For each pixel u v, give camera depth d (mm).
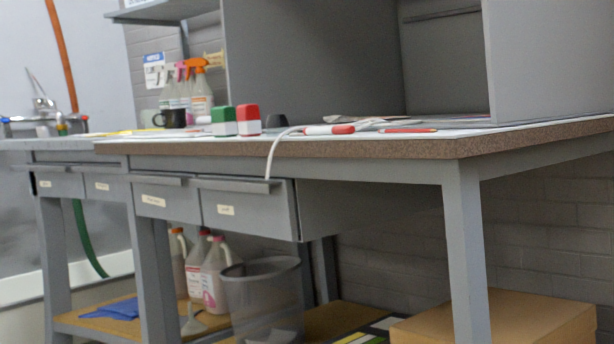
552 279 1754
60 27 3002
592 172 1641
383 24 1882
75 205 2902
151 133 1668
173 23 2729
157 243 1925
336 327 2004
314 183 1307
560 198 1709
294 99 1634
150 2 2330
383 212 1457
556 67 1161
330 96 1726
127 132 2168
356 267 2254
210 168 1451
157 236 1925
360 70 1811
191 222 1529
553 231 1734
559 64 1169
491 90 1018
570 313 1355
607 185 1619
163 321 1789
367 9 1833
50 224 2388
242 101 1513
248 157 1343
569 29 1199
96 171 2023
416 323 1354
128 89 3209
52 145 2145
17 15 2937
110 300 2510
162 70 2674
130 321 2227
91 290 2612
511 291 1532
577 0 1224
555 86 1158
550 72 1145
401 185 1502
